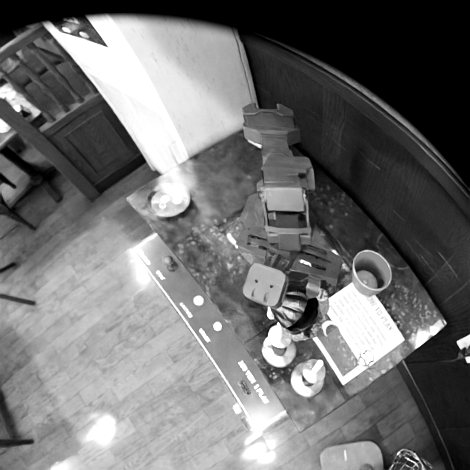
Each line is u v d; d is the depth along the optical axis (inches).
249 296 16.75
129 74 25.46
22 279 76.01
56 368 73.00
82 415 71.12
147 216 39.83
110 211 68.28
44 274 73.93
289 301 20.20
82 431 71.19
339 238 32.00
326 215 32.27
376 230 30.15
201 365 62.94
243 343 36.67
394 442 51.01
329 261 16.41
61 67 54.20
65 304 72.12
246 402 39.89
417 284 28.89
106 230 68.67
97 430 70.08
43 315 74.01
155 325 65.64
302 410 34.66
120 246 67.67
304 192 13.33
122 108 40.69
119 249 67.76
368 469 49.24
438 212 18.68
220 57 22.08
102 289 69.18
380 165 21.66
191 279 41.63
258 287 16.42
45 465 74.34
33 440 74.95
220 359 40.79
